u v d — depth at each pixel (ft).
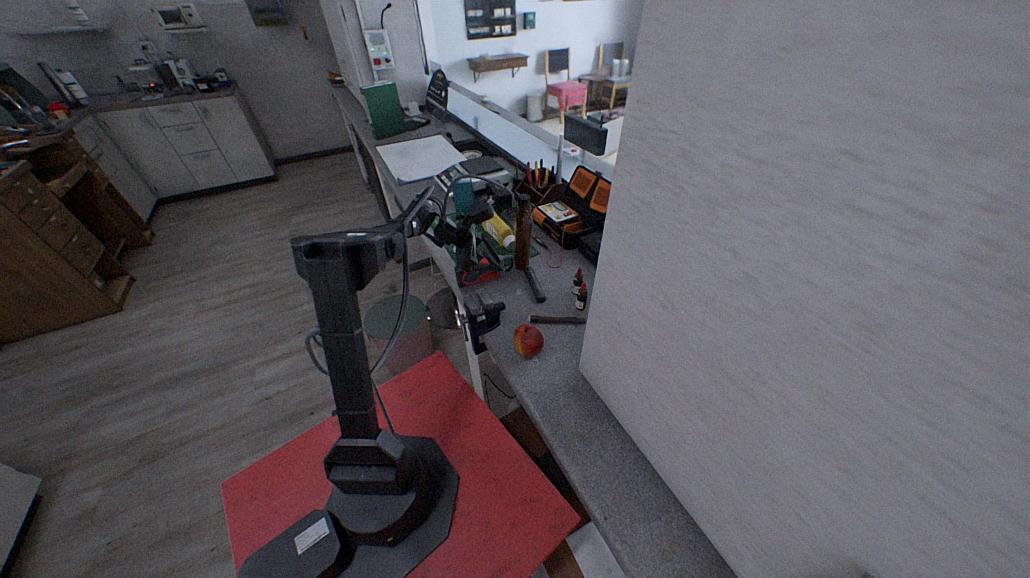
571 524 1.723
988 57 0.526
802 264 0.860
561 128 16.001
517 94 16.351
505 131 5.003
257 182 12.017
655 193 1.214
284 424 5.517
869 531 0.921
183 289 8.004
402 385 2.331
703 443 1.411
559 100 15.671
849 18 0.648
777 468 1.123
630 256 1.446
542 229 3.621
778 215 0.874
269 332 6.976
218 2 10.211
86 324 7.221
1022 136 0.522
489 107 7.212
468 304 2.409
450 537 1.691
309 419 5.574
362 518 1.527
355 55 6.174
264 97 11.985
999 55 0.517
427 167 4.918
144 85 9.751
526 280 3.086
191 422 5.564
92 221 8.527
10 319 6.648
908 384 0.746
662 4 0.967
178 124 10.049
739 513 1.352
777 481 1.140
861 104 0.671
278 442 5.302
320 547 1.525
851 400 0.859
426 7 12.723
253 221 10.237
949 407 0.697
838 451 0.928
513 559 1.623
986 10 0.514
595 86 18.153
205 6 10.138
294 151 13.343
